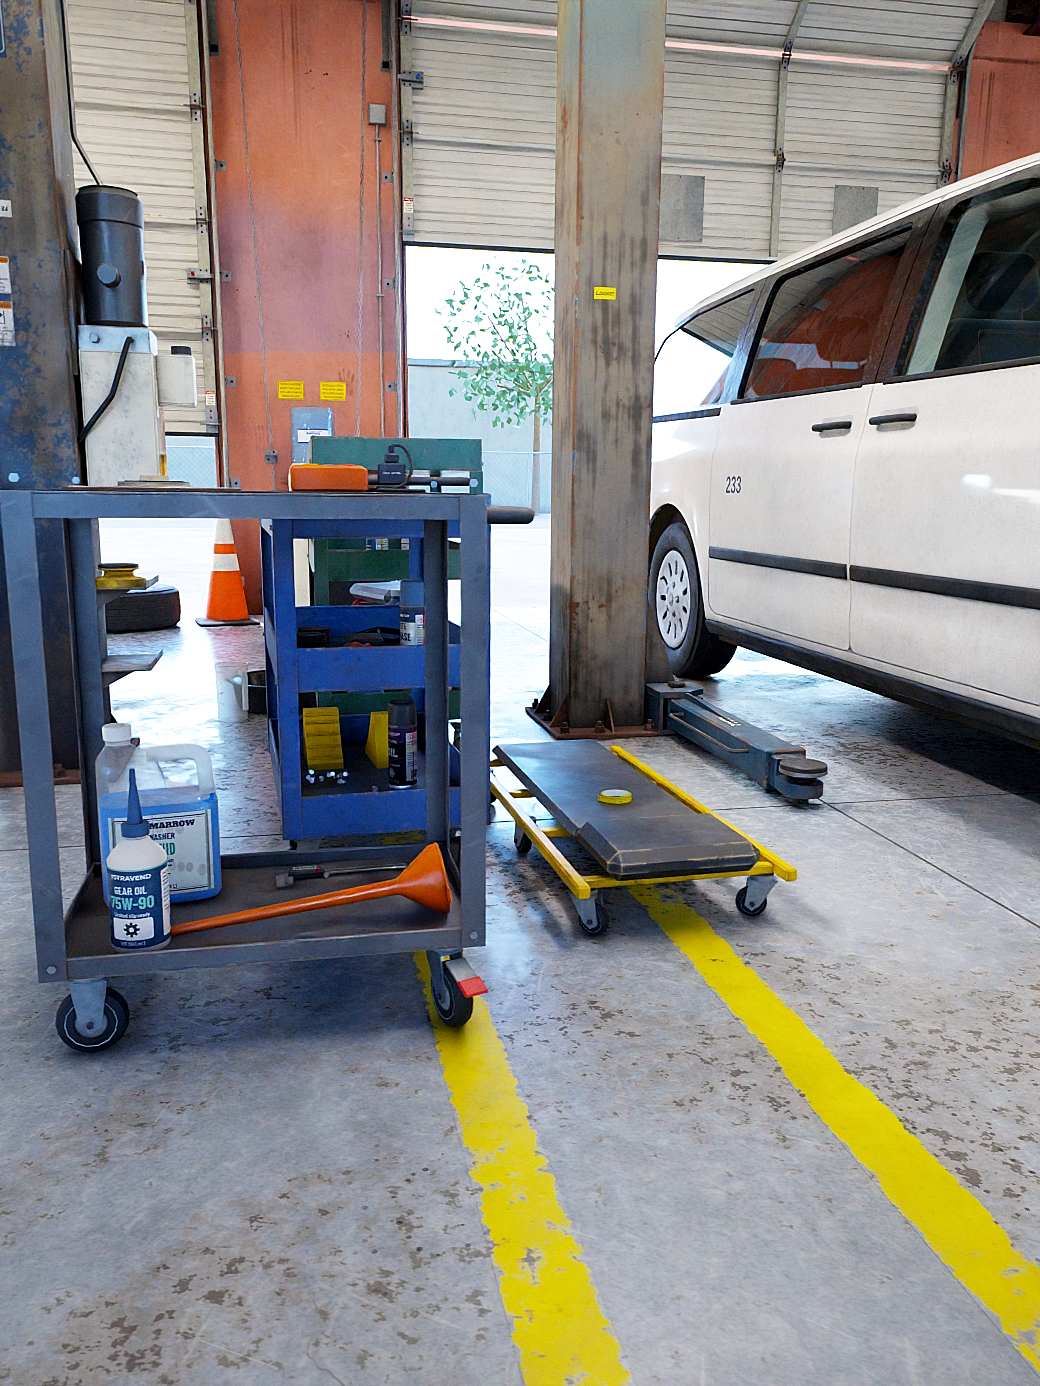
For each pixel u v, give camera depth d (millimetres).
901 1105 1452
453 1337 1051
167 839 1740
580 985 1791
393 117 6545
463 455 2963
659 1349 1039
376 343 6881
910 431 2907
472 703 1550
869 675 3168
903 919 2082
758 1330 1064
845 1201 1256
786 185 7208
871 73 7196
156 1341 1046
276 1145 1352
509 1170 1304
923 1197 1264
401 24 6507
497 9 6575
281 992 1759
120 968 1518
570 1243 1180
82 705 1836
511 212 6868
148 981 1797
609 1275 1134
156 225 6479
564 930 2014
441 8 6534
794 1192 1270
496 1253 1164
